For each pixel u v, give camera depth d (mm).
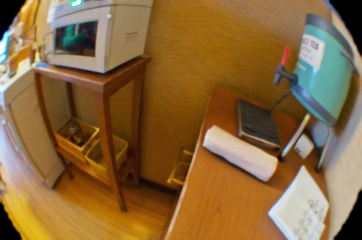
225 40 464
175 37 505
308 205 184
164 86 627
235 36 445
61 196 783
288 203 193
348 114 207
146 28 455
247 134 324
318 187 239
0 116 932
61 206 721
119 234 736
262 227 175
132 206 931
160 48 542
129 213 882
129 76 494
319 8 196
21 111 440
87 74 367
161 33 507
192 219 185
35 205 582
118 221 812
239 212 199
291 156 322
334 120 207
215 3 393
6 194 368
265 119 390
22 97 427
